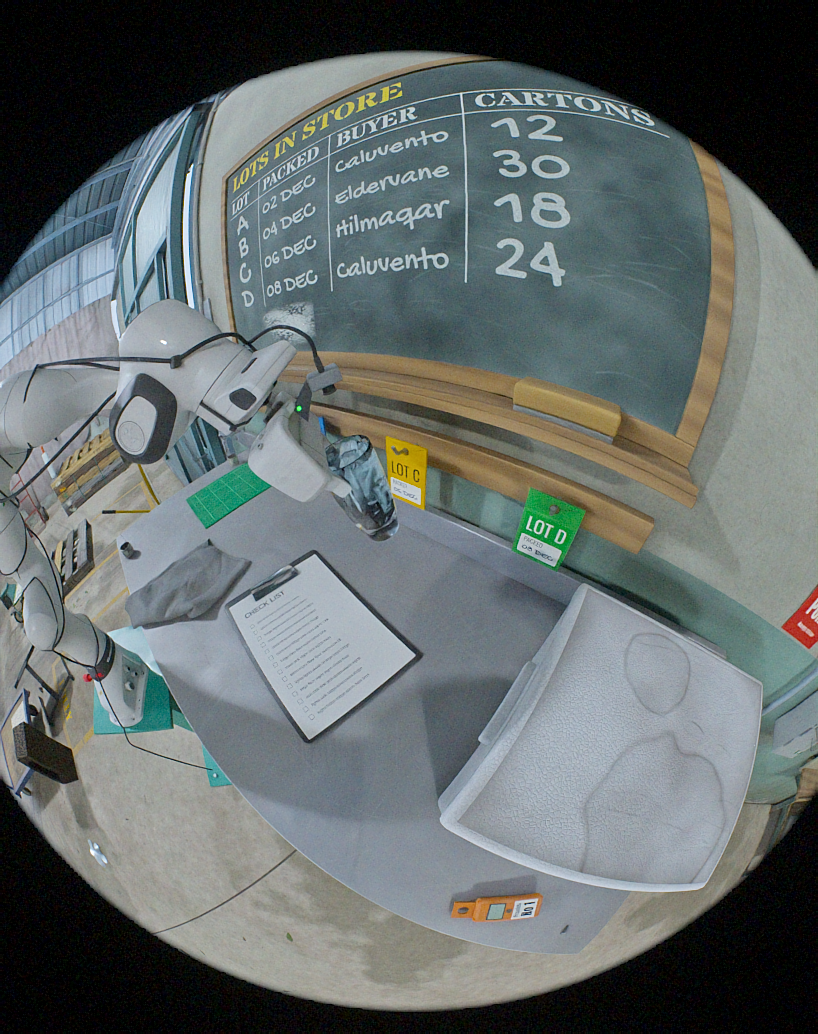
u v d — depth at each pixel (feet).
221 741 1.049
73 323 4.956
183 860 1.319
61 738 1.727
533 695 0.753
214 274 1.870
